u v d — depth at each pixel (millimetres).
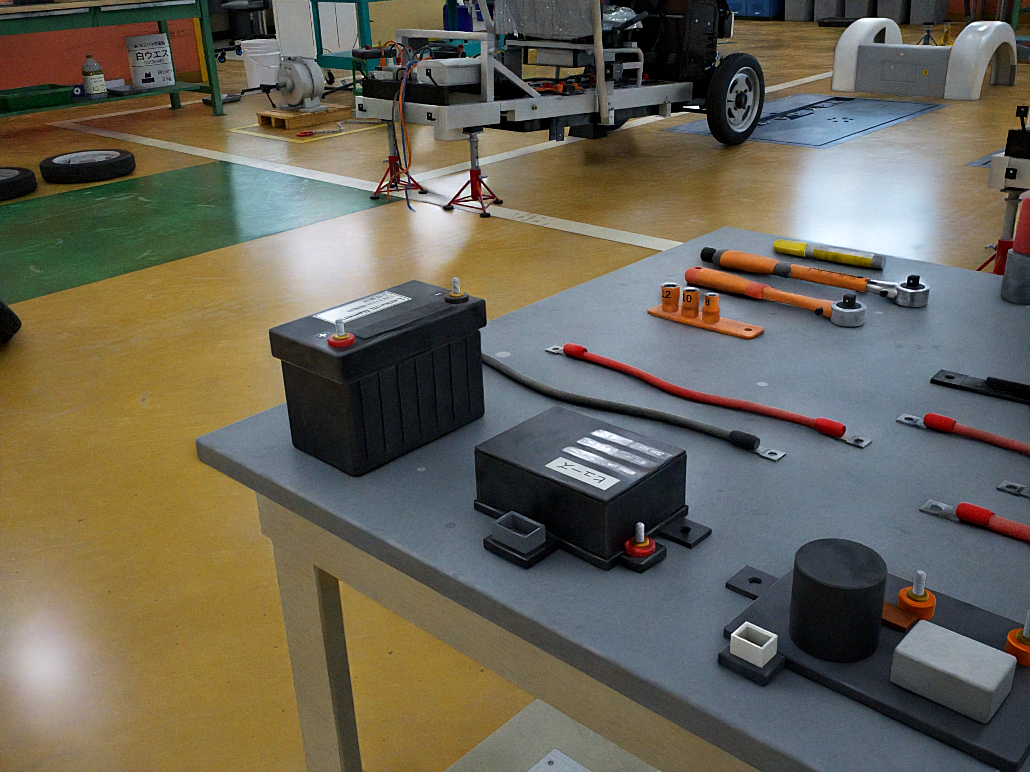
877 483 736
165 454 2429
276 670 1698
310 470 785
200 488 2272
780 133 5763
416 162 5410
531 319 1070
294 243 4064
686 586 630
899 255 3631
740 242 1298
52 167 5225
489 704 1604
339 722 1002
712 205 4365
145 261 3906
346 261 3813
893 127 5807
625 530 654
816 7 11705
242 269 3770
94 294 3564
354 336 745
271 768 1498
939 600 595
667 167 5075
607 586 633
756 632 559
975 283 1122
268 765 1503
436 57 4650
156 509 2195
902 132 5665
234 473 815
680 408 861
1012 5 10675
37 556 2043
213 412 2636
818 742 507
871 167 4909
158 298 3498
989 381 867
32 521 2168
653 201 4465
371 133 6248
